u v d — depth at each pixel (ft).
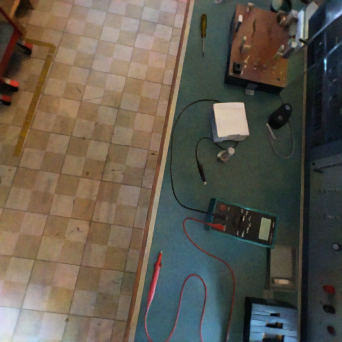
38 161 3.914
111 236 3.787
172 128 1.541
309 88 1.710
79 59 4.432
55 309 3.462
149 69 4.567
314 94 1.620
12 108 4.064
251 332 1.229
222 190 1.486
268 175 1.548
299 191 1.550
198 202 1.450
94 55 4.490
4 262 3.519
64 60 4.390
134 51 4.617
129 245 3.789
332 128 1.374
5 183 3.773
